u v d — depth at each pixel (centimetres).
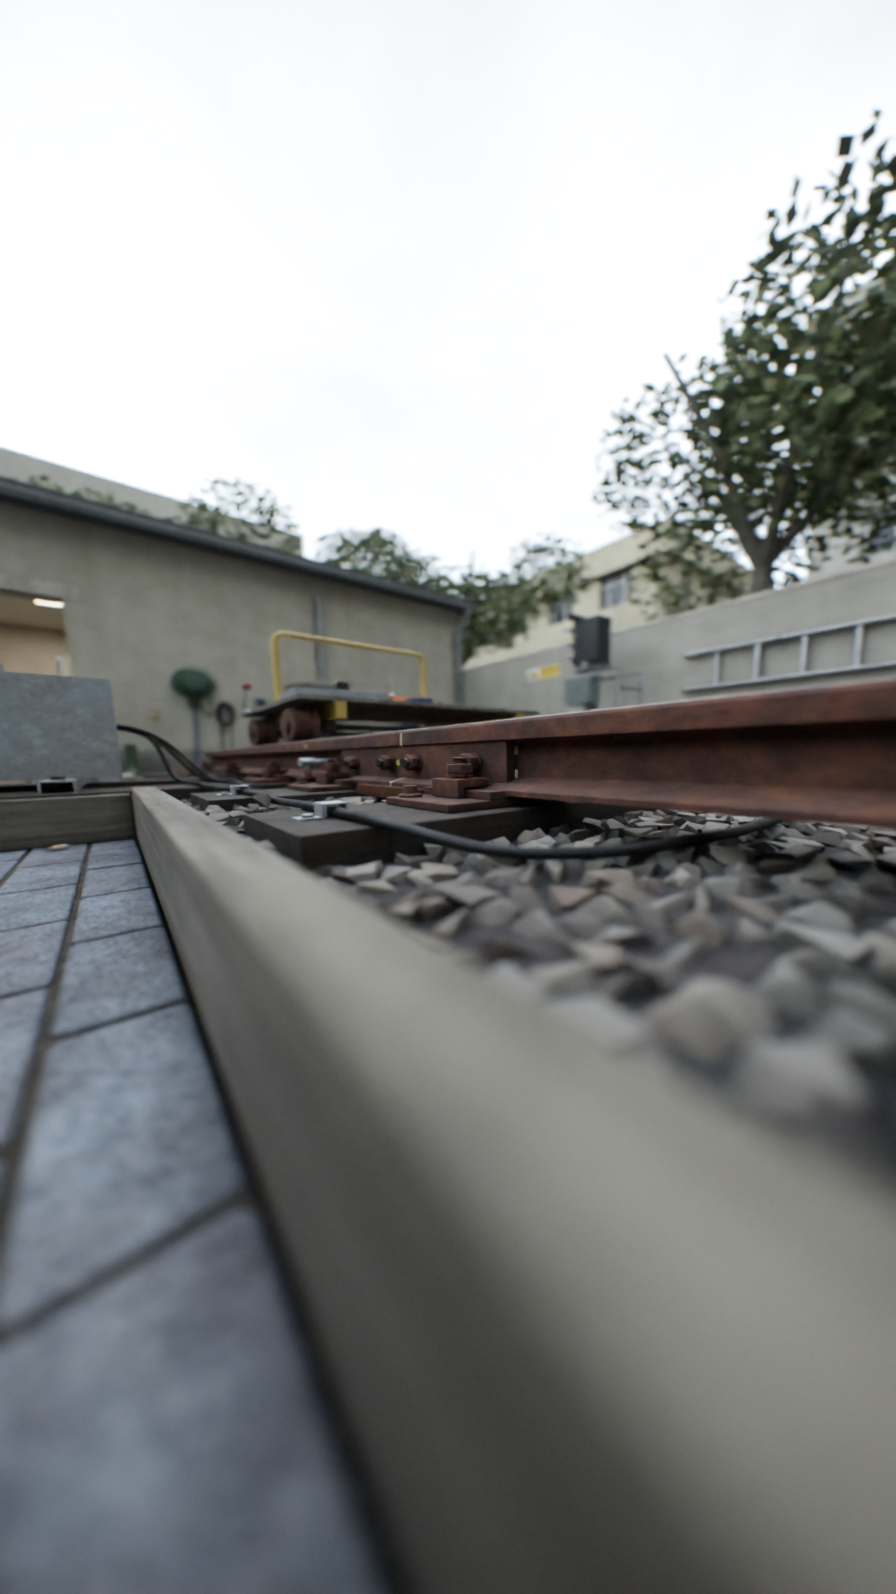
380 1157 8.6
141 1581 10.3
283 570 457.8
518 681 525.1
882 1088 14.8
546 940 26.9
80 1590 10.2
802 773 39.3
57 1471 11.9
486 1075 8.8
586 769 57.1
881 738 35.0
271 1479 11.7
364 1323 10.4
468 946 26.3
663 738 48.4
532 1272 5.5
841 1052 16.2
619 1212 6.1
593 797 50.3
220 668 430.4
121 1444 12.4
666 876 40.5
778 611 319.8
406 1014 10.9
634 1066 9.0
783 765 40.3
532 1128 7.5
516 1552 6.2
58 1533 11.0
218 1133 22.7
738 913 30.7
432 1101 8.2
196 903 27.8
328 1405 15.1
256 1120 19.0
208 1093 25.5
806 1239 5.8
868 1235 5.8
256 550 412.0
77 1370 13.9
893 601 273.5
